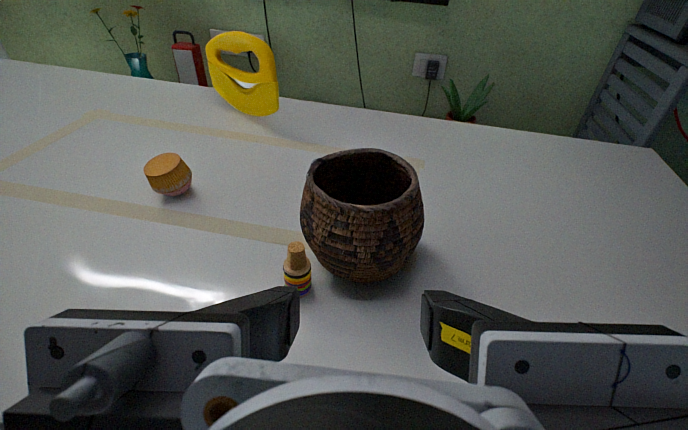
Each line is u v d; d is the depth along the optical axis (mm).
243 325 78
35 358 73
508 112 1436
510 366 71
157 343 72
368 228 375
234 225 518
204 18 1403
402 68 1398
